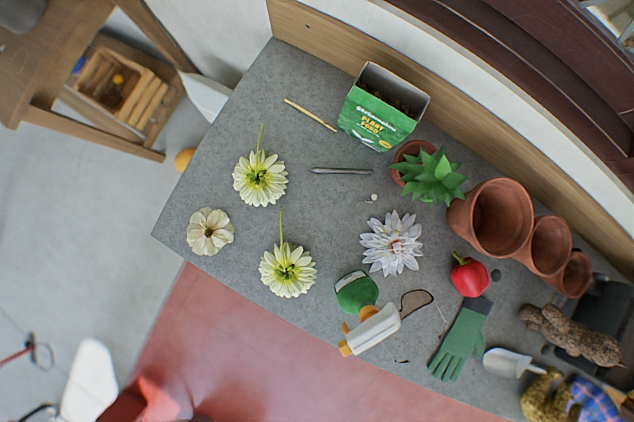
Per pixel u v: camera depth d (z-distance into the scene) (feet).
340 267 1.734
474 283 1.490
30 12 1.493
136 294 4.316
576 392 1.576
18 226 4.364
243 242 1.741
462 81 1.285
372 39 1.358
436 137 1.766
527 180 1.620
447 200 1.241
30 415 3.148
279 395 4.243
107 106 3.678
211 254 1.679
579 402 1.558
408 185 1.394
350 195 1.752
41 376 4.229
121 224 4.365
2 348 4.247
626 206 1.148
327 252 1.738
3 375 4.215
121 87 3.689
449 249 1.736
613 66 0.769
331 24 1.365
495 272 1.715
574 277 1.514
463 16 0.960
